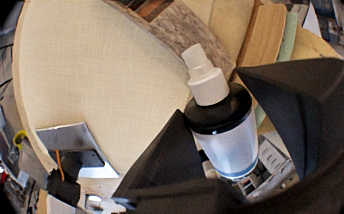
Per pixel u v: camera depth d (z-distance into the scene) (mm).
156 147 65
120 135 241
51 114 170
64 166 172
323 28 715
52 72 137
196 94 83
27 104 131
